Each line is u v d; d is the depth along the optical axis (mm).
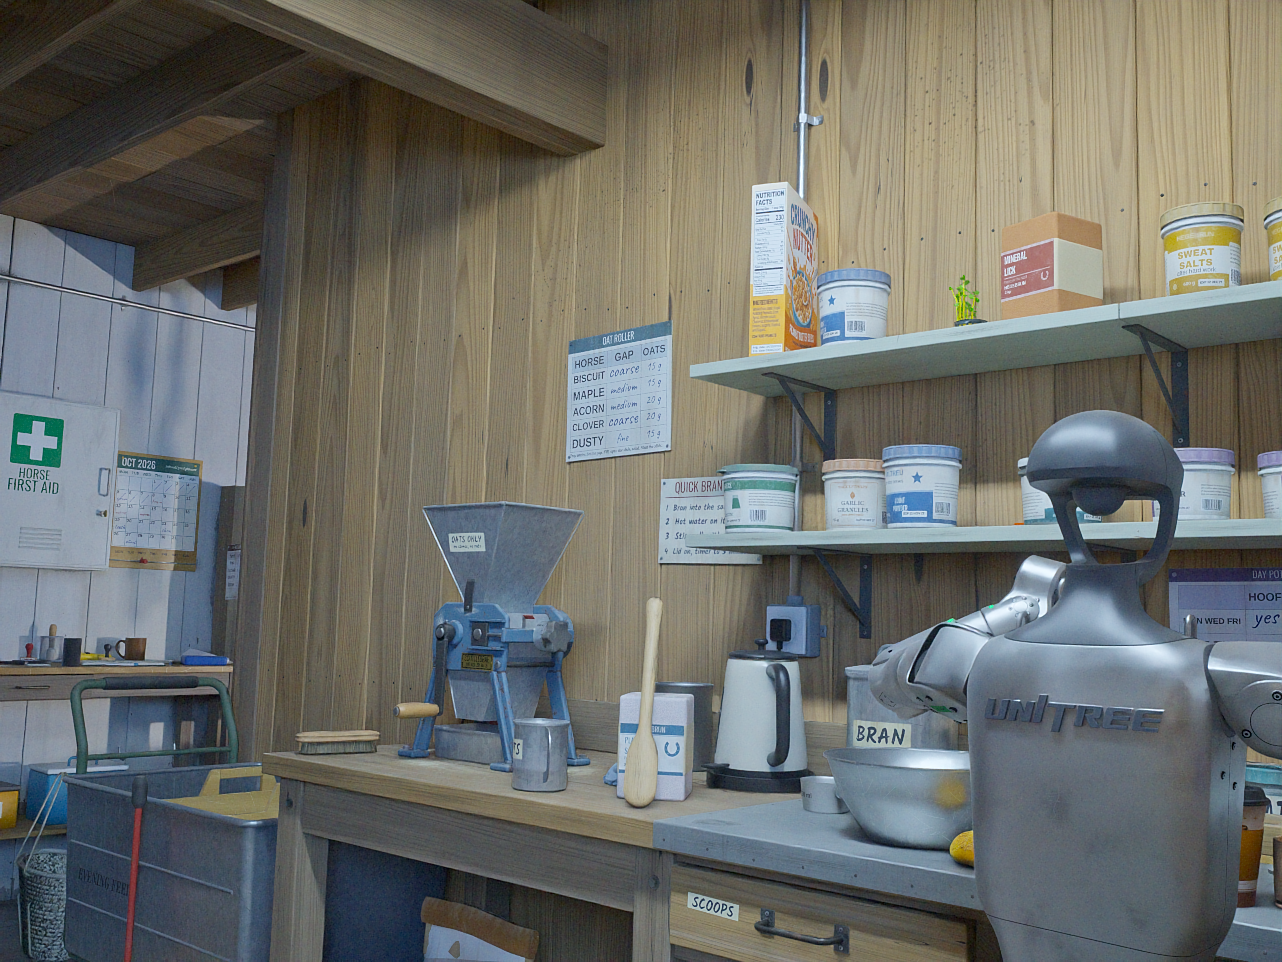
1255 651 987
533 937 2229
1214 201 1880
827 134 2372
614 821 1756
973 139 2164
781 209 2157
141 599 5108
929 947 1442
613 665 2599
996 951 1405
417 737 2377
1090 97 2028
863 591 2209
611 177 2751
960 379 2132
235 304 5355
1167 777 969
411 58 2384
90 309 5014
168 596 5195
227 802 2870
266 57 3015
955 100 2194
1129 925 979
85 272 5007
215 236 4718
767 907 1596
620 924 2515
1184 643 1002
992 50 2156
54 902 3918
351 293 3375
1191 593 1839
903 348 1938
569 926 2607
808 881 1578
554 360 2813
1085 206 2015
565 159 2857
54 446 4662
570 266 2809
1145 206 1950
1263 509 1791
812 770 2221
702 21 2617
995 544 1871
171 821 2589
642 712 1883
